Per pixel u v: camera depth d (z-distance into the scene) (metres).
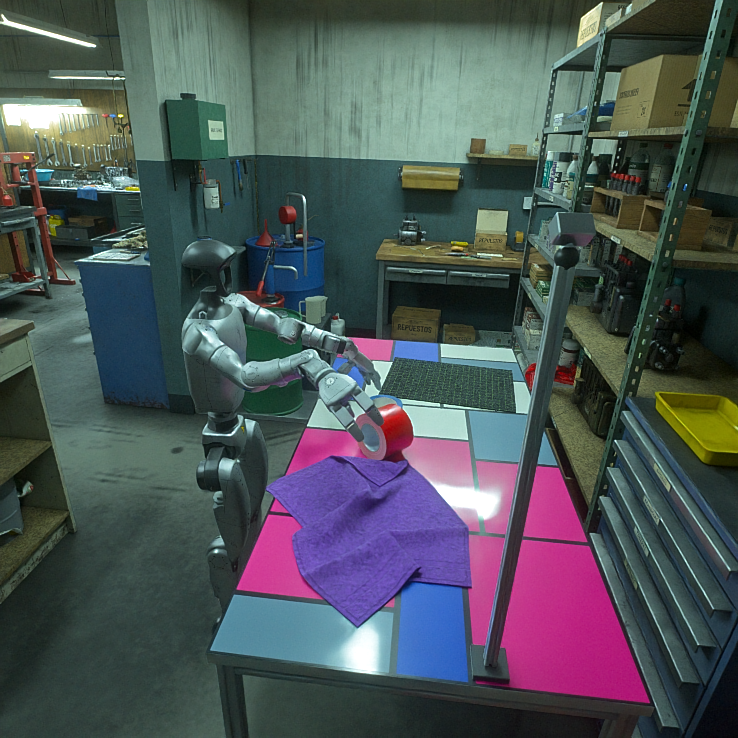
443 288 4.103
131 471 2.610
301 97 3.676
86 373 3.639
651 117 1.641
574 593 1.015
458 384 1.870
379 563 1.059
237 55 3.373
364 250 4.058
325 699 1.581
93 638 1.740
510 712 1.562
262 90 3.688
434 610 0.968
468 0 3.328
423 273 3.465
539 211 3.789
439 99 3.577
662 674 1.151
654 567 1.164
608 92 3.238
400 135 3.698
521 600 0.996
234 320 1.447
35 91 7.034
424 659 0.875
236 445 1.552
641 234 1.635
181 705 1.546
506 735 1.500
